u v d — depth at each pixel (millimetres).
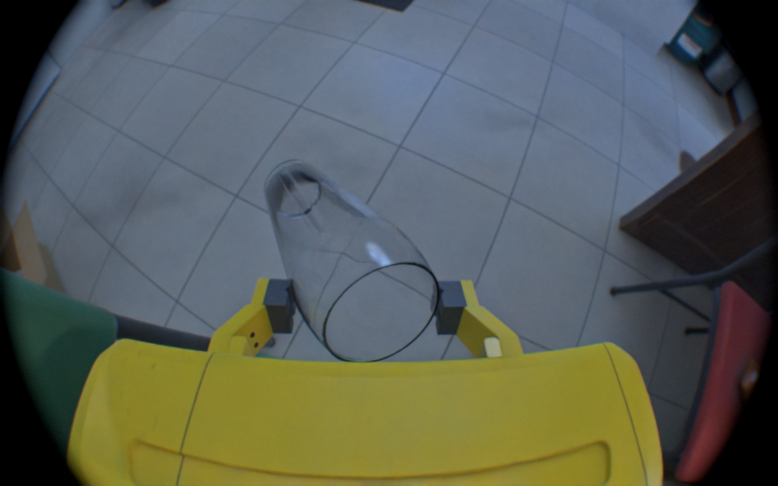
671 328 839
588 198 957
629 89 1134
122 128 986
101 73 1092
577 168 986
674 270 899
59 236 850
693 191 611
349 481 76
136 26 1193
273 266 861
